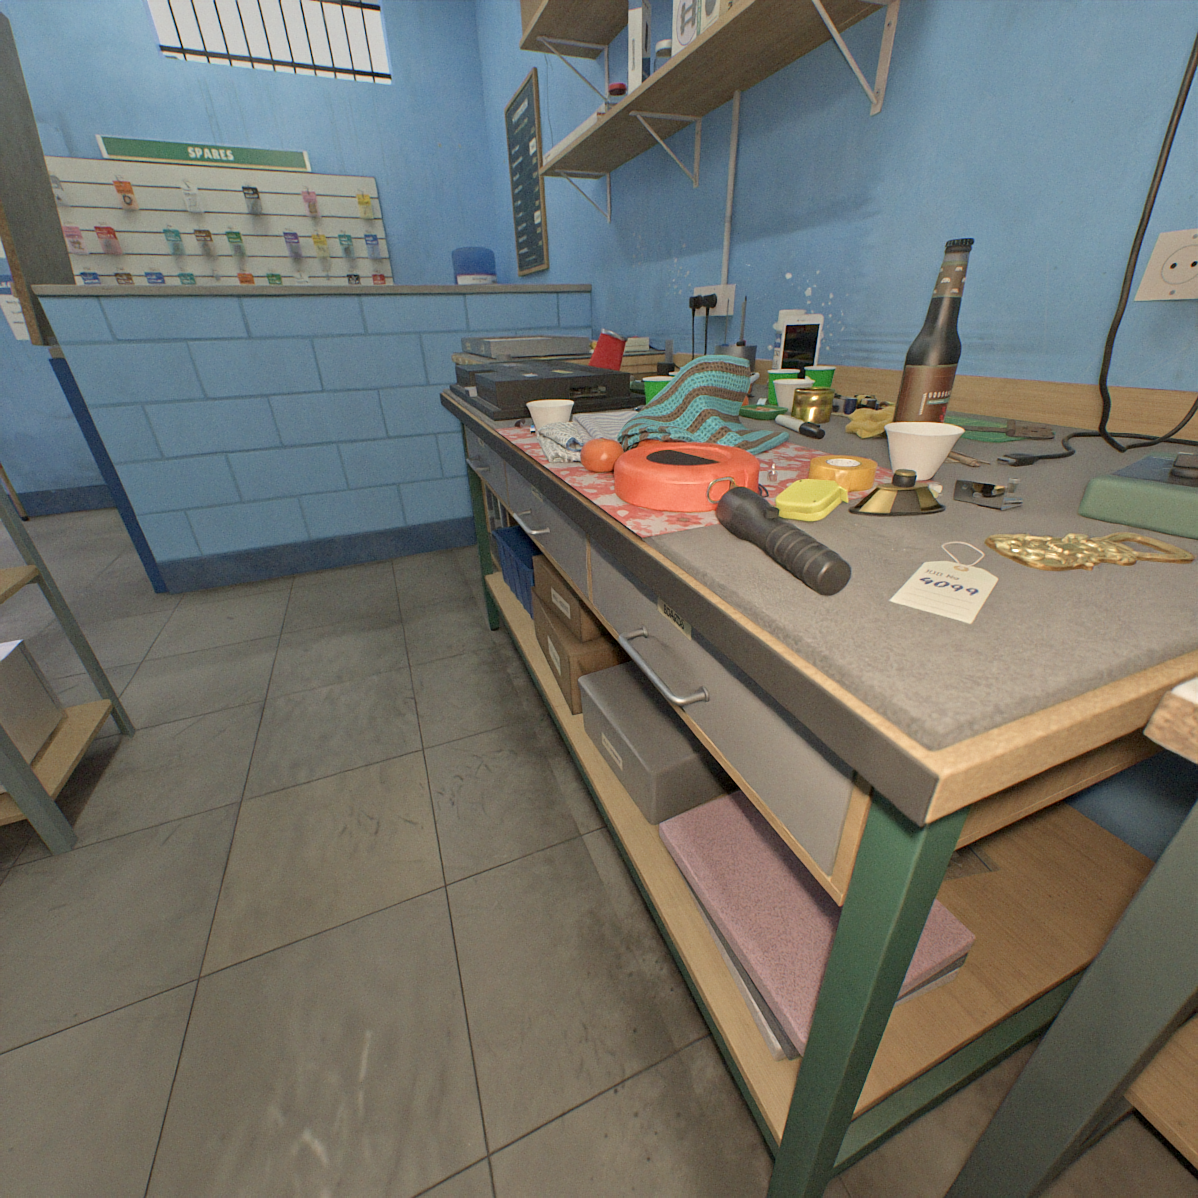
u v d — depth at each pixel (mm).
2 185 1670
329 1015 857
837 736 285
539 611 1302
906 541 439
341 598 2154
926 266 998
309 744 1408
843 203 1132
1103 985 326
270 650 1825
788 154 1239
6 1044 842
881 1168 691
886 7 980
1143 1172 686
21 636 1959
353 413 2213
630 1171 694
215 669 1733
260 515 2238
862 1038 403
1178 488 427
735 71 1214
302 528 2319
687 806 909
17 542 1215
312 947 950
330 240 3219
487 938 954
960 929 652
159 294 1844
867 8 986
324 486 2284
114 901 1041
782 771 422
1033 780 429
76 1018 869
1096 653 292
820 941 643
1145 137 711
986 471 614
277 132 2968
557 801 1217
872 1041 415
